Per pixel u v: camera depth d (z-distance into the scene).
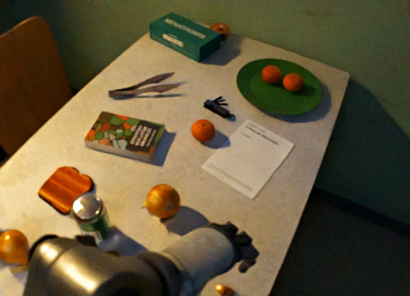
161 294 0.337
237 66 1.123
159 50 1.160
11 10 1.776
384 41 1.029
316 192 1.665
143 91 1.003
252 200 0.807
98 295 0.276
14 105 1.168
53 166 0.838
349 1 0.998
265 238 0.747
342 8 1.025
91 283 0.282
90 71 1.832
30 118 1.244
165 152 0.884
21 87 1.174
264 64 1.114
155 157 0.872
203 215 0.777
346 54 1.128
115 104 0.985
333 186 1.592
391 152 1.307
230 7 1.210
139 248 0.718
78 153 0.868
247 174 0.851
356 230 1.594
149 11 1.382
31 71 1.191
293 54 1.188
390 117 1.206
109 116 0.922
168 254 0.399
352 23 1.043
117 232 0.738
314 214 1.644
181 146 0.899
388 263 1.485
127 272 0.302
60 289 0.293
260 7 1.158
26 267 0.662
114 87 1.031
